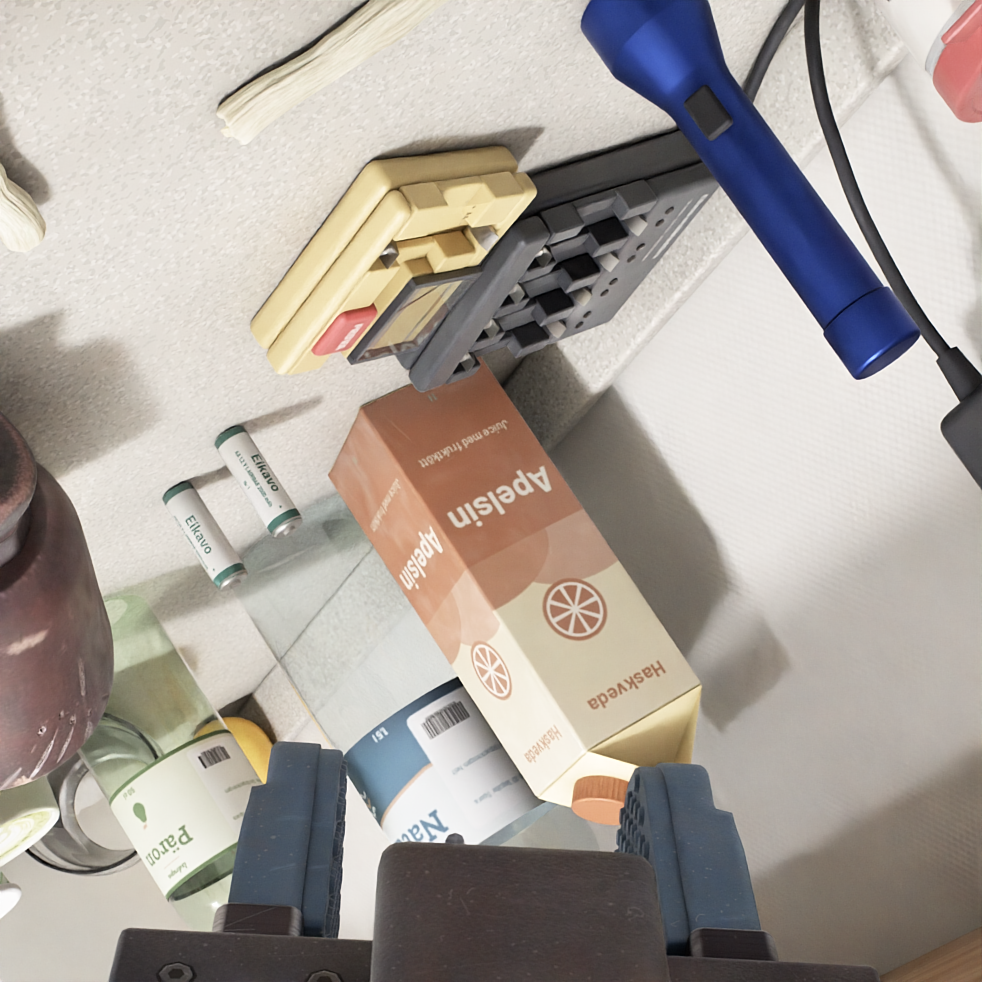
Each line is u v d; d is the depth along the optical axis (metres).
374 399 0.817
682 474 0.862
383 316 0.664
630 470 0.886
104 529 0.766
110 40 0.460
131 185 0.529
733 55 0.704
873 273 0.578
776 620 0.852
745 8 0.670
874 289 0.575
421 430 0.817
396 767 0.878
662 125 0.725
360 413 0.814
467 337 0.727
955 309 0.722
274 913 0.234
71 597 0.578
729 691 0.891
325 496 0.904
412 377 0.754
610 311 0.806
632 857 0.205
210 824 0.818
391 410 0.817
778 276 0.779
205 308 0.632
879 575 0.798
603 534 0.916
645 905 0.198
